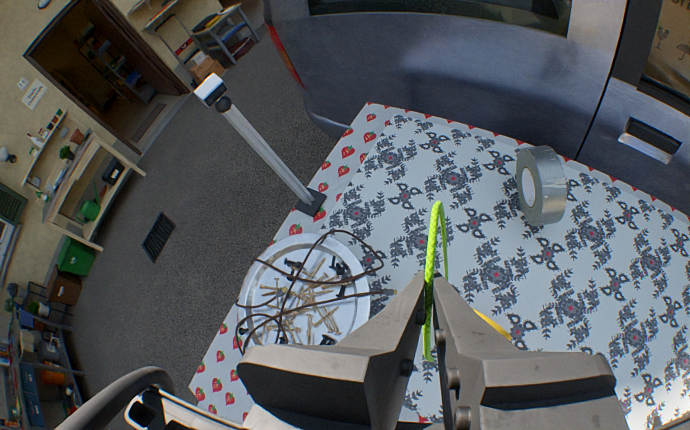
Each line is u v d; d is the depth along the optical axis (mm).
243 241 1834
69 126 2058
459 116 750
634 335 336
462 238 526
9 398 978
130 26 2198
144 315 1884
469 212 542
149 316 1860
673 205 454
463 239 525
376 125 716
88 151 2069
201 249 1940
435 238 116
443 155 615
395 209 596
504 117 654
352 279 439
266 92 2551
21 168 1661
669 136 355
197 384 565
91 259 2514
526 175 473
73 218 2436
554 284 433
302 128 2120
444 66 625
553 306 419
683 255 337
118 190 2903
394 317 84
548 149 401
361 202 629
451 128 639
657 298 339
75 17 2719
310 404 52
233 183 2115
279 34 829
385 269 549
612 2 262
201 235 2000
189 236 2046
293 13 701
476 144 600
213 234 1959
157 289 1942
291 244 509
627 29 277
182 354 1619
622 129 438
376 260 562
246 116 2475
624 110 402
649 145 418
